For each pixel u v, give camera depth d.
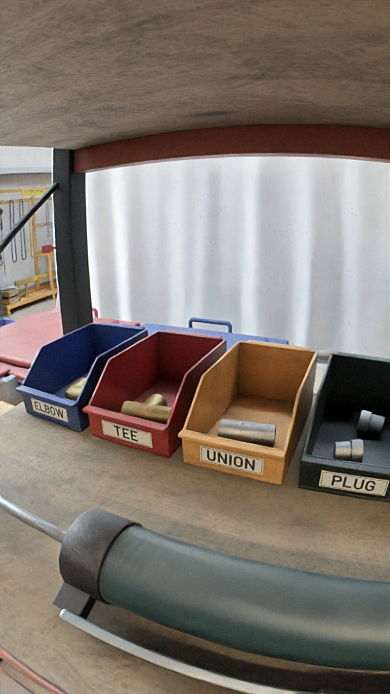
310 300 1.369
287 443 0.331
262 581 0.176
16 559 0.239
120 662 0.168
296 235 1.321
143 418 0.420
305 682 0.153
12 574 0.224
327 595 0.163
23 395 0.448
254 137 0.400
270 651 0.154
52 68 0.176
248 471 0.347
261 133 0.395
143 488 0.337
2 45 0.124
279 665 0.168
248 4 0.117
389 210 1.166
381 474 0.288
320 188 1.224
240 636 0.159
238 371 0.494
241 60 0.194
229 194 1.362
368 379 0.433
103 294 1.722
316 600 0.161
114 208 1.562
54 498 0.314
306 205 1.262
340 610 0.153
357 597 0.158
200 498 0.325
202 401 0.394
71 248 0.541
